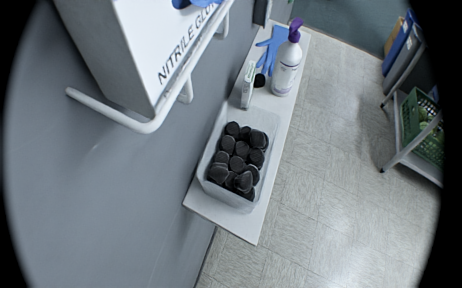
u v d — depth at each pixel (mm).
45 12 108
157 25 120
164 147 333
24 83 110
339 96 1953
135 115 238
